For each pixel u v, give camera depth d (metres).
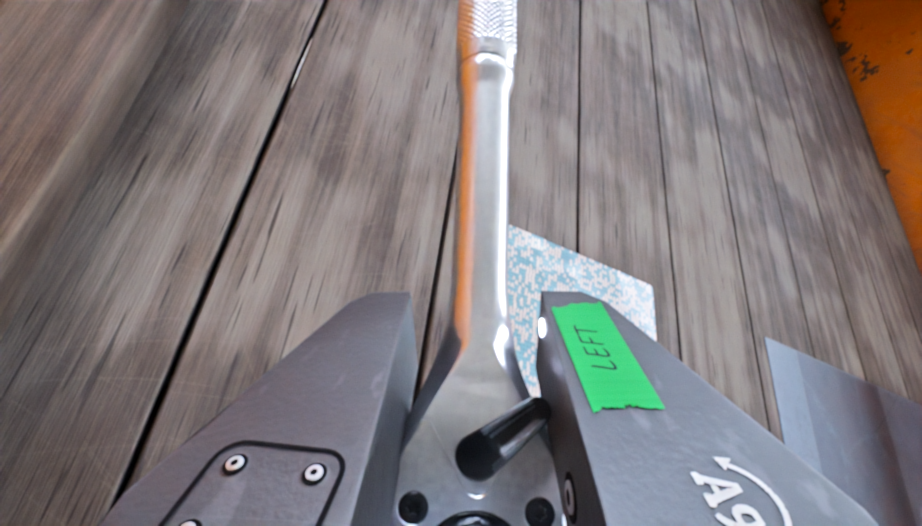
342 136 0.417
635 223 0.609
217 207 0.339
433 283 0.425
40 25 0.274
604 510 0.056
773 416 0.622
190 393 0.292
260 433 0.069
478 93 0.123
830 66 1.461
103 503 0.254
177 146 0.340
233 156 0.359
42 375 0.259
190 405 0.289
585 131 0.622
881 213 1.201
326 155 0.402
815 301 0.814
